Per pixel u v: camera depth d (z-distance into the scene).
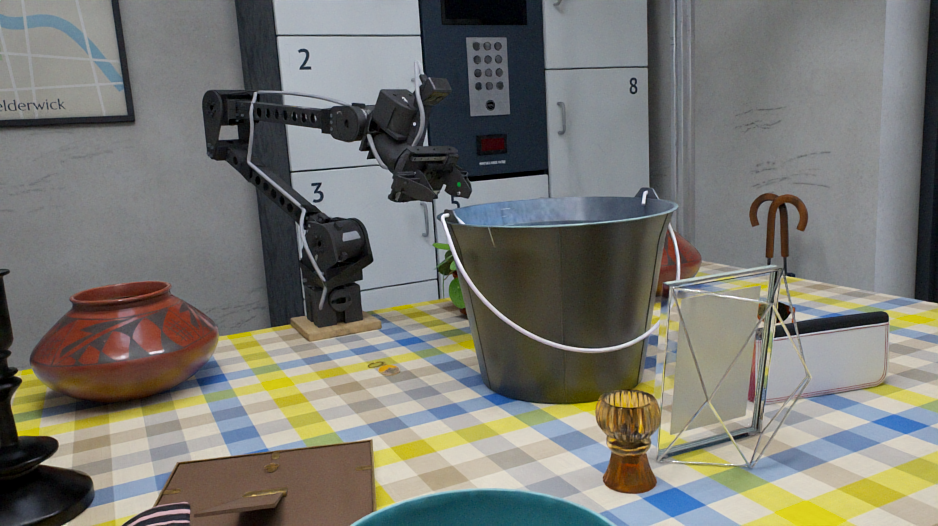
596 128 2.392
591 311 0.901
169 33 2.247
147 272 2.306
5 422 0.727
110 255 2.253
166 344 1.010
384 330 1.344
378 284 2.121
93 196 2.212
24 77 2.091
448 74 2.136
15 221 2.132
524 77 2.250
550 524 0.474
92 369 0.967
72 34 2.129
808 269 2.172
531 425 0.883
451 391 1.013
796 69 2.121
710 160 2.455
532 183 2.309
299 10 1.923
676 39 1.736
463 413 0.933
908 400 0.894
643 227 0.891
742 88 2.300
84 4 2.133
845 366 0.924
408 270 2.157
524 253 0.883
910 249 2.045
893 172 1.969
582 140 2.373
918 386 0.936
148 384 1.004
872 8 1.902
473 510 0.489
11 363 2.174
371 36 2.039
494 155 2.238
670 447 0.752
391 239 2.120
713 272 1.663
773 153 2.228
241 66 2.352
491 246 0.901
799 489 0.702
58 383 0.982
